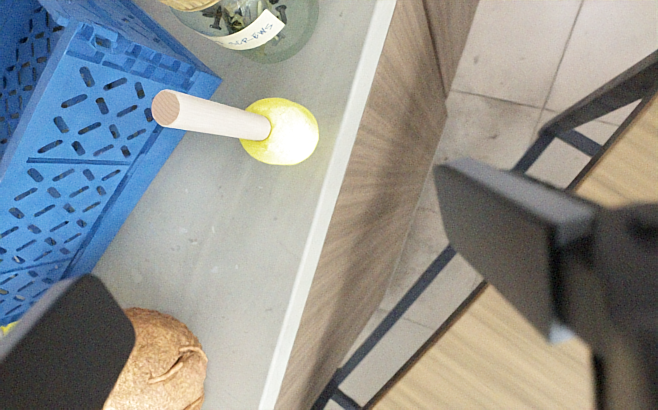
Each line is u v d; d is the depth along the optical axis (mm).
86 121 236
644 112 301
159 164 328
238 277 320
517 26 1035
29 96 377
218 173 315
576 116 695
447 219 80
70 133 234
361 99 288
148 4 321
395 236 839
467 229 70
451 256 1041
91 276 77
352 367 1185
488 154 1102
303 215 292
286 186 294
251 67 293
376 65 293
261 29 226
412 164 688
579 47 988
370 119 330
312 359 461
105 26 207
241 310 323
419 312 1229
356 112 288
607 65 971
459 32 791
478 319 367
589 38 977
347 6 261
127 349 80
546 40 1014
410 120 514
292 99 284
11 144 213
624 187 312
